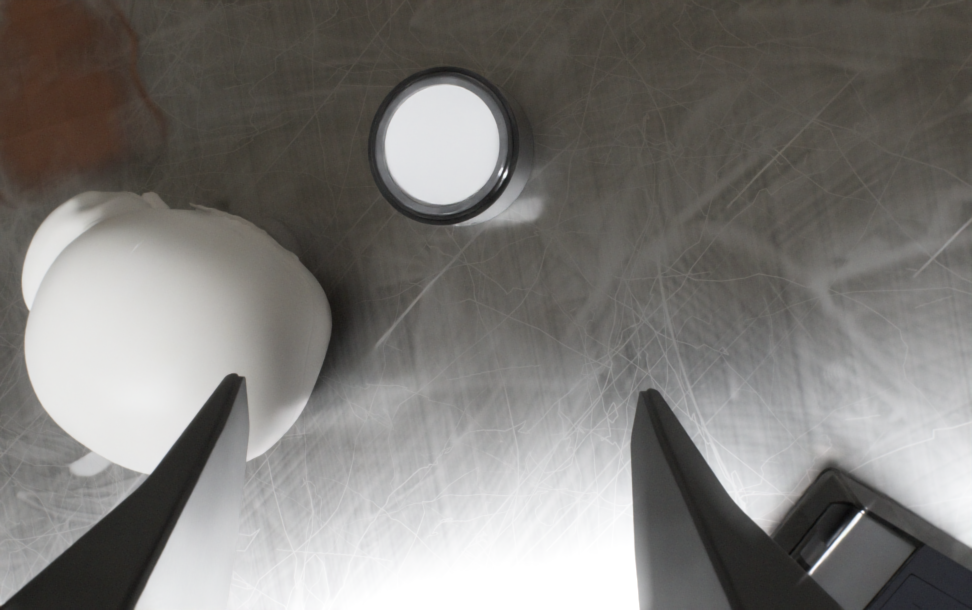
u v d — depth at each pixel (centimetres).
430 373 29.4
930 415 24.3
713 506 11.7
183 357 23.3
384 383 30.0
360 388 30.3
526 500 28.5
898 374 24.5
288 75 30.4
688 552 11.6
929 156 23.8
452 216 26.7
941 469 24.3
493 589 29.2
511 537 28.8
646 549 13.5
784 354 25.5
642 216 26.6
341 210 30.1
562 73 27.1
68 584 9.9
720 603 10.5
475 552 29.3
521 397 28.3
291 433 31.4
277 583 32.1
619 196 26.8
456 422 29.2
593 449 27.6
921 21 23.7
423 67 28.7
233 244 25.4
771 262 25.4
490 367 28.6
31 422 35.6
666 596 12.5
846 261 24.7
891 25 23.9
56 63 33.8
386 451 30.2
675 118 26.1
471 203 26.5
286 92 30.5
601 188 27.0
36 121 34.3
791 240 25.2
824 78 24.6
